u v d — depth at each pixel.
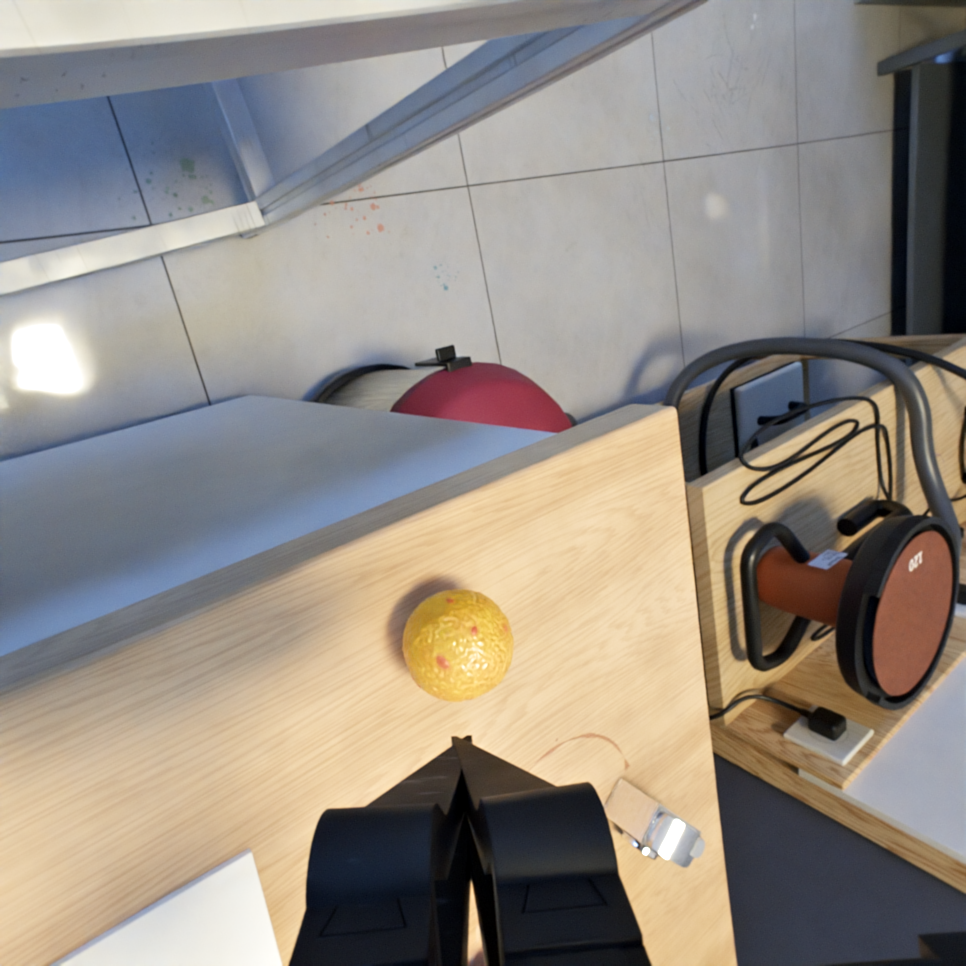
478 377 0.867
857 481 1.117
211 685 0.236
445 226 1.281
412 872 0.101
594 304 1.537
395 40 0.277
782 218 1.918
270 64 0.257
